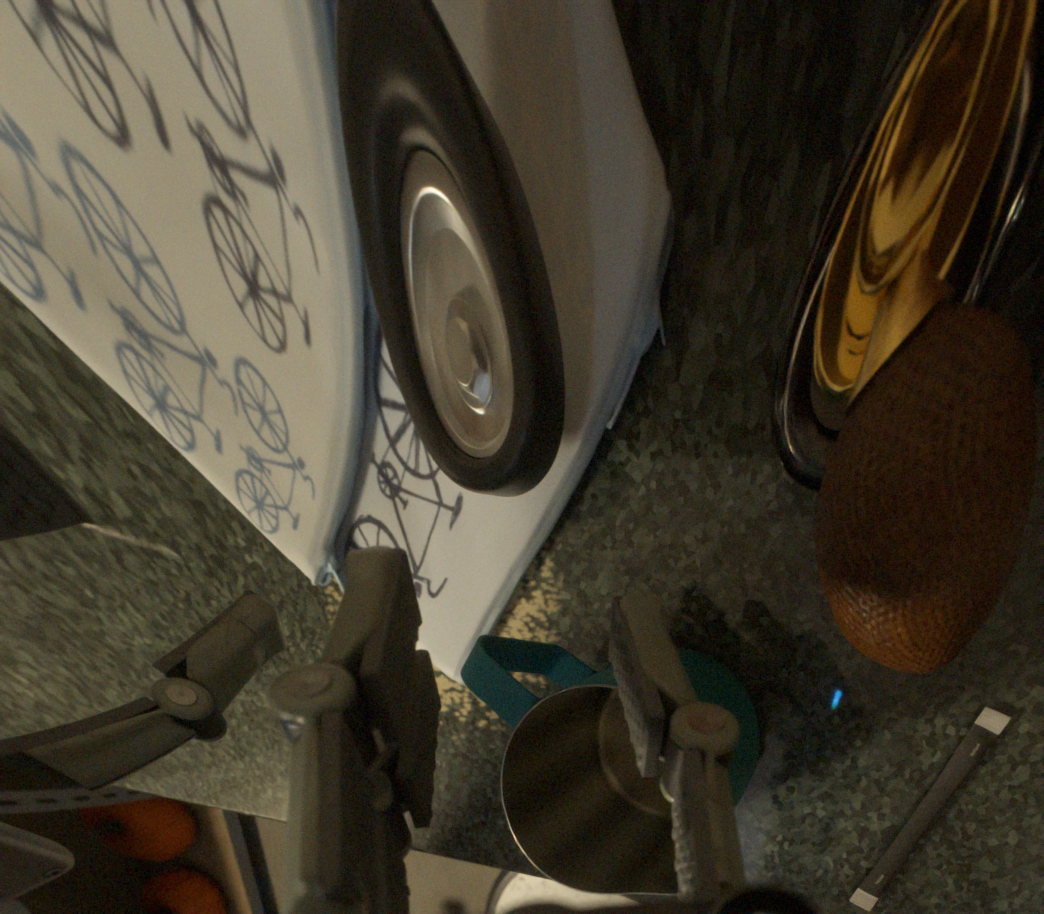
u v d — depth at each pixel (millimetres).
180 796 432
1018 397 130
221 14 239
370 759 110
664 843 288
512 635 297
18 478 223
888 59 205
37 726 435
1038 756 250
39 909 1581
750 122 213
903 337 133
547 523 259
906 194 130
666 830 306
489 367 207
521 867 365
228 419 278
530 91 219
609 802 308
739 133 214
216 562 330
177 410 284
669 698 124
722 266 219
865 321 141
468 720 328
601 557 267
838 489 139
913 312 133
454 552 276
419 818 136
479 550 272
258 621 216
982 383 128
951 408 128
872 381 136
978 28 127
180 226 262
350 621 110
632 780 313
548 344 202
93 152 264
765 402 225
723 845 102
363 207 204
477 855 371
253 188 249
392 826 125
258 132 243
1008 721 244
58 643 392
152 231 266
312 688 96
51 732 189
